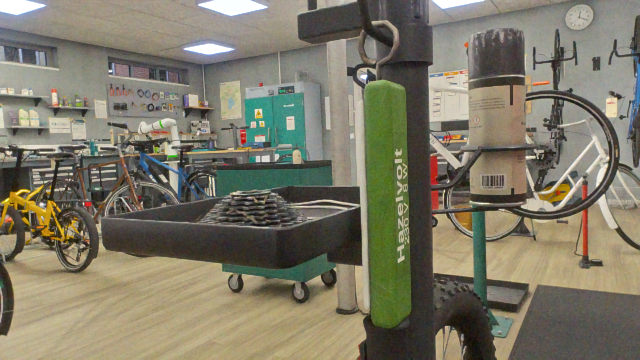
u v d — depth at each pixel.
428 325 0.412
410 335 0.409
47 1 5.123
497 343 2.073
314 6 0.449
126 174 4.218
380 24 0.359
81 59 7.098
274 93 7.802
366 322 0.372
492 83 0.544
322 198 0.635
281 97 7.686
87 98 7.176
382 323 0.357
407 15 0.389
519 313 2.415
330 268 2.869
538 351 1.967
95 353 2.157
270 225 0.401
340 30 0.424
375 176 0.351
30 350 2.230
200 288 3.092
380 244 0.353
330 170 2.869
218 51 7.773
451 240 4.243
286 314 2.537
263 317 2.508
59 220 3.703
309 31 0.440
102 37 6.840
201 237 0.346
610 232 4.315
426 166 0.404
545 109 6.273
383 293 0.355
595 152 6.030
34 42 6.519
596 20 5.910
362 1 0.336
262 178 2.719
